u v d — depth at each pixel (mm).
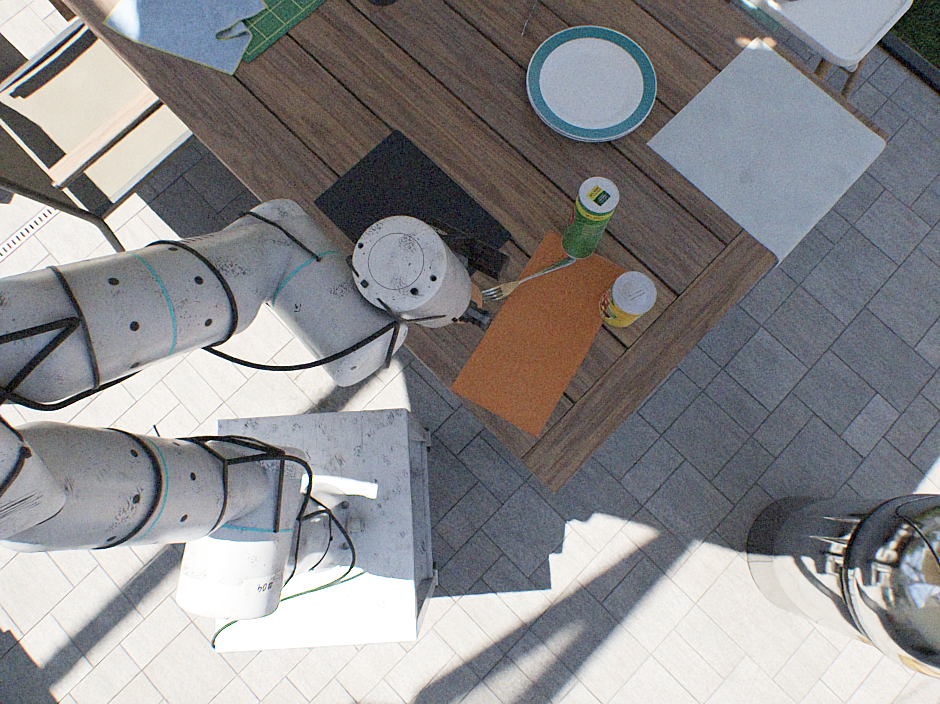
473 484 1820
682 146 1233
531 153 1230
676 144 1233
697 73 1269
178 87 1261
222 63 1271
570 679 1708
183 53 1276
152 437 586
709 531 1791
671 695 1699
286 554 743
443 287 642
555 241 1189
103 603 1747
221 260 579
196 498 594
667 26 1293
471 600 1752
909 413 1864
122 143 1590
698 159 1227
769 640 1729
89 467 479
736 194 1211
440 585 1764
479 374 1135
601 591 1757
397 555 1096
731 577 1765
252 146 1233
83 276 486
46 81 1629
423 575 1556
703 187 1214
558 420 1137
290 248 657
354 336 641
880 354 1902
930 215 2000
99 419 1857
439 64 1272
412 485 1603
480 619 1741
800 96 1257
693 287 1172
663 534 1790
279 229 656
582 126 1216
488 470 1828
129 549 1778
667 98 1257
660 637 1731
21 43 2134
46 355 446
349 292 657
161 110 1608
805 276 1954
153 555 1776
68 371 466
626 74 1253
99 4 1305
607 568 1770
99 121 1604
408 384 1881
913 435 1849
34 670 1708
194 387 1878
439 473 1826
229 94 1257
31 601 1747
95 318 477
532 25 1292
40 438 450
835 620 1386
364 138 1237
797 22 1264
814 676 1708
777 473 1826
